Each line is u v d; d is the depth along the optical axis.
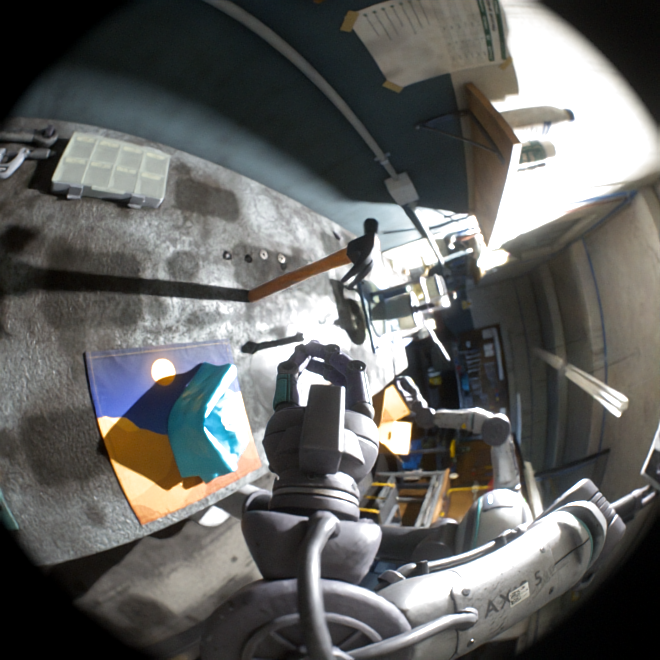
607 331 1.496
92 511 0.127
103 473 0.168
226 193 0.470
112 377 0.224
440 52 0.213
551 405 3.821
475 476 2.334
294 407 0.117
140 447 0.228
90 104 0.136
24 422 0.093
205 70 0.208
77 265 0.198
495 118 0.275
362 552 0.052
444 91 0.322
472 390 5.175
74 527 0.089
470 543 0.261
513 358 4.659
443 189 0.781
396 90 0.331
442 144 0.519
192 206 0.388
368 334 0.938
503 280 4.740
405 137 0.493
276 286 0.431
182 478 0.262
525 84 0.226
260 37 0.175
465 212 0.995
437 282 1.032
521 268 3.324
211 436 0.264
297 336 0.486
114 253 0.252
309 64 0.247
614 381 1.328
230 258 0.454
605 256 1.291
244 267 0.482
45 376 0.139
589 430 1.643
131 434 0.224
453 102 0.353
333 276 0.805
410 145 0.527
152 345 0.289
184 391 0.309
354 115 0.392
